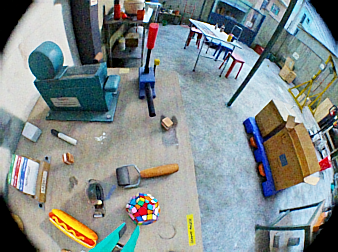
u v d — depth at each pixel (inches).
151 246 8.67
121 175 11.19
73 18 17.90
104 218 9.32
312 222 11.73
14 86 7.97
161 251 8.48
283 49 177.94
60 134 12.16
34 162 8.42
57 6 10.65
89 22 20.66
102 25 37.57
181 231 10.13
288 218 29.06
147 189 12.16
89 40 25.04
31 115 12.49
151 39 12.00
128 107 17.44
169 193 12.36
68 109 14.31
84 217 8.67
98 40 28.91
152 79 18.32
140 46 65.60
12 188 5.67
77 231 6.60
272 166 43.83
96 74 10.89
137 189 11.93
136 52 60.52
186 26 163.22
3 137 6.21
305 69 134.04
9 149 7.34
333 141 81.13
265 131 50.68
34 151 10.16
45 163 9.37
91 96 13.13
